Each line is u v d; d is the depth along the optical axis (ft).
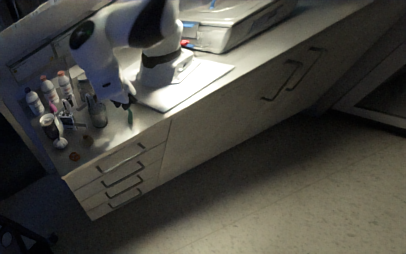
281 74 2.200
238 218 3.006
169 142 2.446
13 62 2.680
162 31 1.043
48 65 2.813
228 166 3.528
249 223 2.914
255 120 2.909
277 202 2.926
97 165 2.232
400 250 2.208
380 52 2.486
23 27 2.598
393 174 2.595
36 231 4.406
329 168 2.912
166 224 3.377
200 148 2.948
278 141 3.432
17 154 6.596
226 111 2.380
